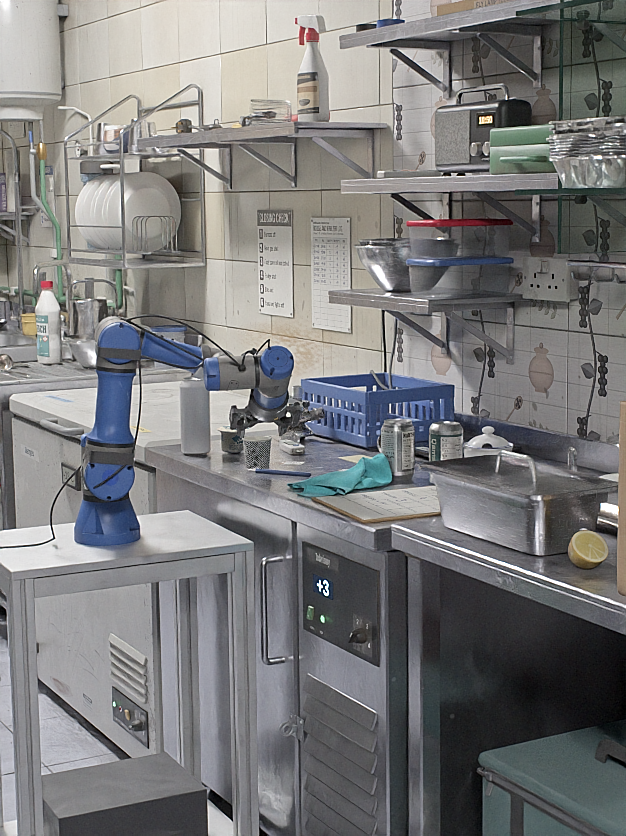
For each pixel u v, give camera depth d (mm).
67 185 4893
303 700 2824
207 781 3248
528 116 3052
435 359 3543
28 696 2694
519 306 3236
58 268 5653
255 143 4013
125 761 3084
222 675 3133
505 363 3297
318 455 3218
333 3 3827
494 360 3333
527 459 2286
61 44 5617
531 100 3141
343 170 3851
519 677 2683
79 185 5568
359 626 2605
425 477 2950
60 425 3932
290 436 3379
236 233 4431
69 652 4034
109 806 2856
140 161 5006
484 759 2483
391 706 2554
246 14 4260
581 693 2758
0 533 2953
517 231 3220
